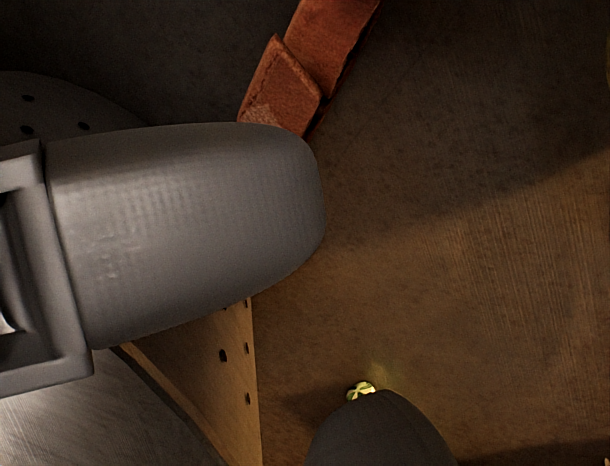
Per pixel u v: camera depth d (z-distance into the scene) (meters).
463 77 0.265
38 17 0.313
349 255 0.335
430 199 0.302
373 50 0.271
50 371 0.102
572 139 0.265
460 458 0.398
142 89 0.317
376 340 0.362
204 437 0.241
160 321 0.105
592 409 0.343
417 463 0.080
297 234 0.110
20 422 0.413
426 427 0.087
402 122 0.285
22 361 0.103
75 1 0.301
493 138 0.276
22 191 0.098
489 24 0.250
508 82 0.260
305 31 0.238
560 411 0.350
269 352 0.396
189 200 0.103
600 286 0.299
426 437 0.085
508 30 0.249
